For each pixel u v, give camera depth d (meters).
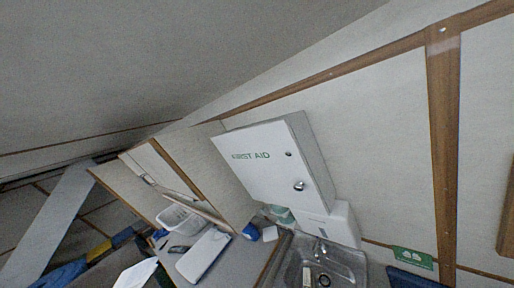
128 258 1.219
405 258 0.579
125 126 0.594
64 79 0.185
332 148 0.472
